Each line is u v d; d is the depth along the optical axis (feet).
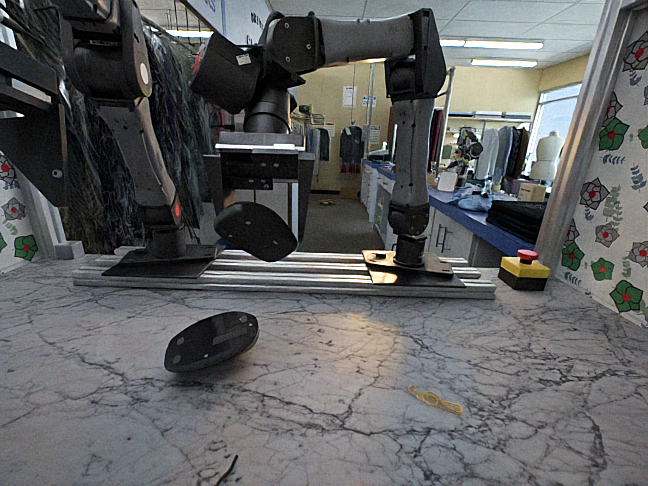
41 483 0.857
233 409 1.116
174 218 1.965
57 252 2.355
